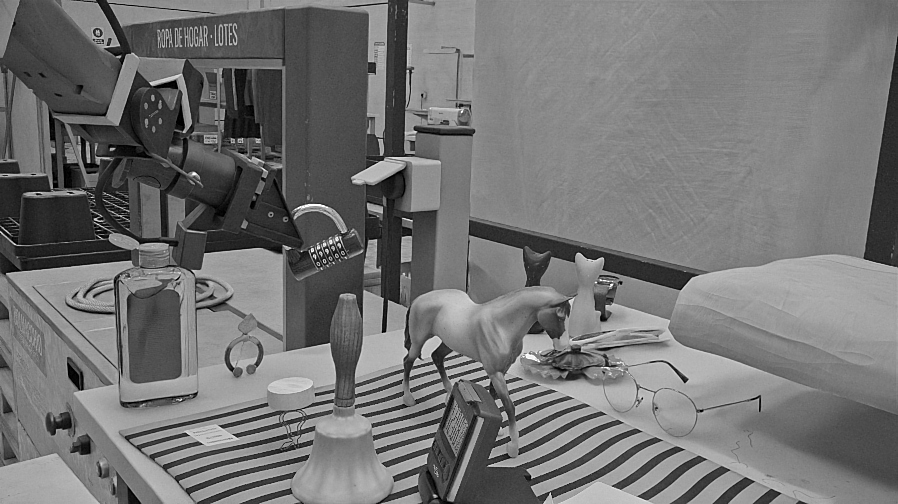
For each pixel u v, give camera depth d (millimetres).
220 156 813
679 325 760
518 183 1941
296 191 1126
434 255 1102
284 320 1205
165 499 612
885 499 659
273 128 8280
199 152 792
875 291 727
